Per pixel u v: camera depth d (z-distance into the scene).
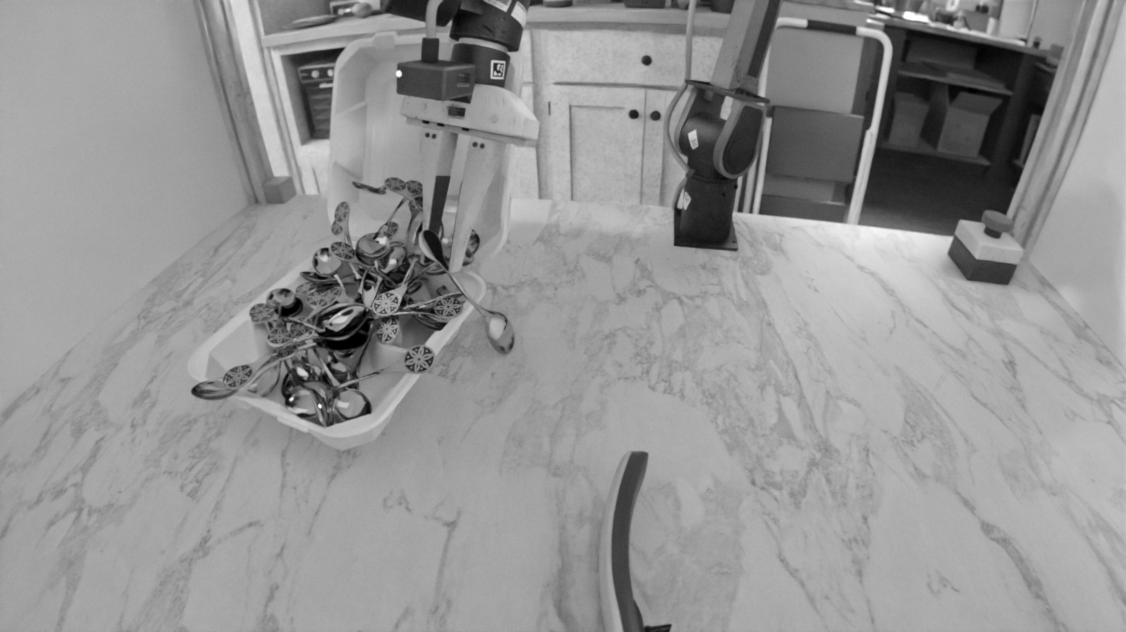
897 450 0.365
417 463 0.377
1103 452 0.333
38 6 0.379
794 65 1.379
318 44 1.510
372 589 0.293
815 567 0.296
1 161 0.378
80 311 0.498
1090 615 0.231
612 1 1.565
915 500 0.327
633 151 1.526
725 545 0.315
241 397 0.369
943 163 2.851
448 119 0.400
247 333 0.457
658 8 1.304
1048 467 0.331
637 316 0.518
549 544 0.322
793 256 0.607
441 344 0.419
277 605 0.278
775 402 0.417
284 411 0.368
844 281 0.561
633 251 0.620
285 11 1.596
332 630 0.269
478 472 0.370
